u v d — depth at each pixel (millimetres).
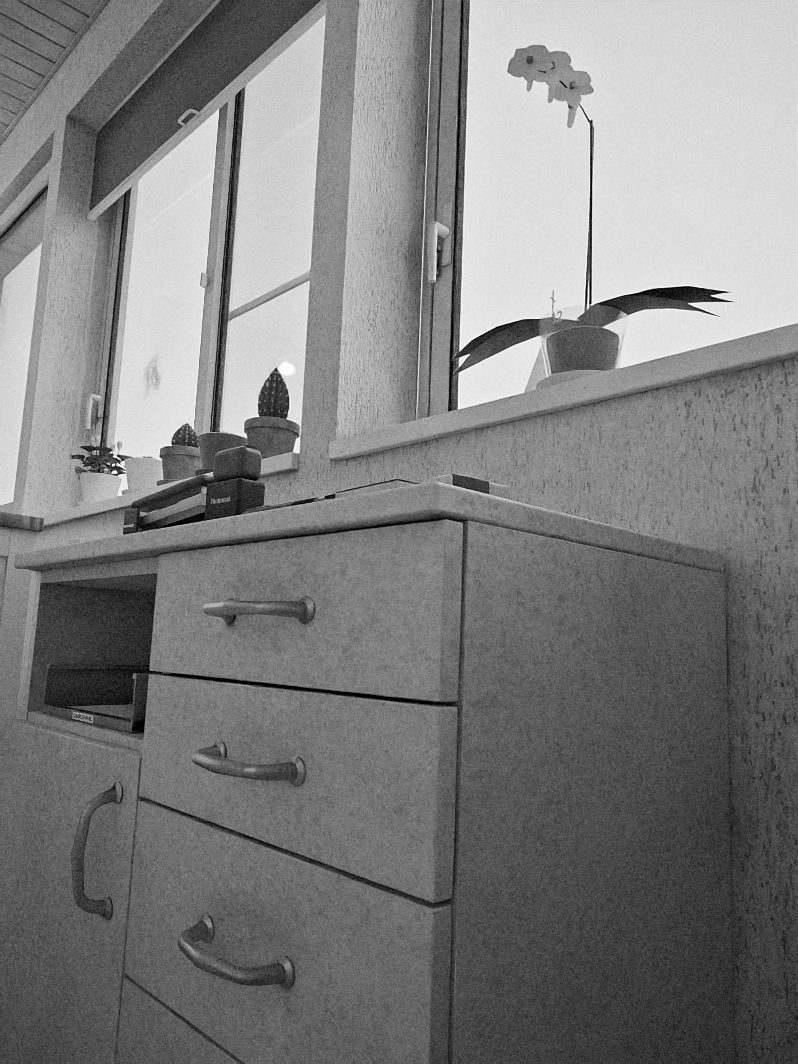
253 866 610
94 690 1087
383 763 521
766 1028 714
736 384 812
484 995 497
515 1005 516
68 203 2555
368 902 514
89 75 2453
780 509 764
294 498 1358
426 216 1477
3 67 2713
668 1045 643
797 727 728
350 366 1329
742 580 782
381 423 1369
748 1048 723
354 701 550
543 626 569
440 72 1507
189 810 688
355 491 589
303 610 595
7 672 1517
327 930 540
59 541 2131
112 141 2516
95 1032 761
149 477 1903
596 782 601
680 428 851
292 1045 551
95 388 2563
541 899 544
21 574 1549
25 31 2547
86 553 896
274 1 1844
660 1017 638
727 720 763
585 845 584
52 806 904
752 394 798
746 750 758
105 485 2108
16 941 930
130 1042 711
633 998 613
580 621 602
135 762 772
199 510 814
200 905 657
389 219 1422
